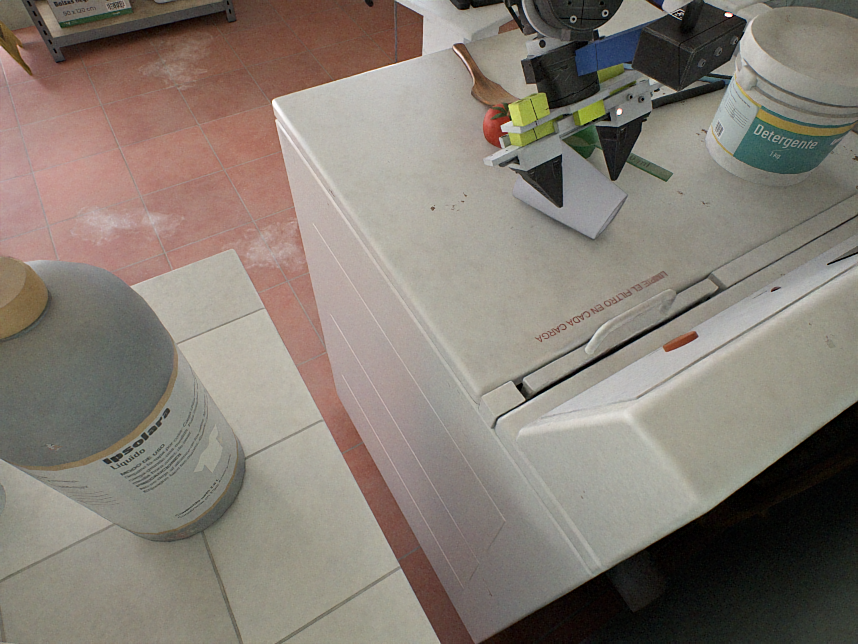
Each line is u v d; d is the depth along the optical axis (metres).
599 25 0.409
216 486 0.416
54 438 0.269
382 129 0.703
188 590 0.425
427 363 0.597
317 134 0.692
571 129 0.532
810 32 0.610
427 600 1.217
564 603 1.226
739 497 1.380
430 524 1.012
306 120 0.707
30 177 1.921
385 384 0.837
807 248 0.615
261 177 1.972
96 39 2.433
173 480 0.362
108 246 1.758
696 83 0.795
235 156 2.030
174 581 0.428
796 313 0.347
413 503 1.078
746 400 0.309
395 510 1.326
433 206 0.627
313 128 0.698
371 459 1.395
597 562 0.420
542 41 0.486
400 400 0.790
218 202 1.891
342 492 0.473
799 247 0.619
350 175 0.651
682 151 0.704
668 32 0.391
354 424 1.395
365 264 0.653
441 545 1.001
